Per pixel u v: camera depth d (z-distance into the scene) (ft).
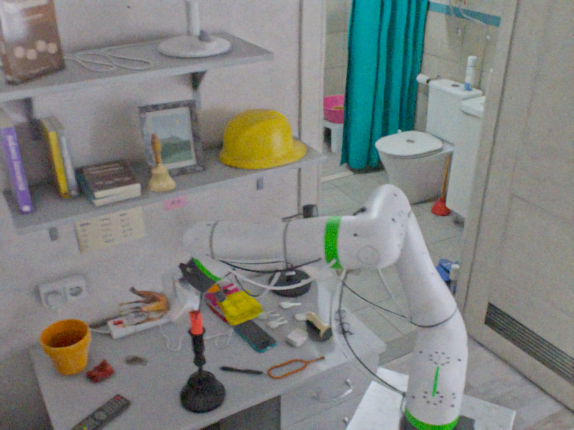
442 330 5.288
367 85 14.732
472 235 9.850
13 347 6.456
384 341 10.288
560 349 8.927
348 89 15.254
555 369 8.976
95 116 5.825
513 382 9.435
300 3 6.360
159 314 5.599
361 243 4.495
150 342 6.574
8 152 5.010
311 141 7.151
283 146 6.158
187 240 5.051
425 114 15.602
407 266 5.190
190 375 5.833
